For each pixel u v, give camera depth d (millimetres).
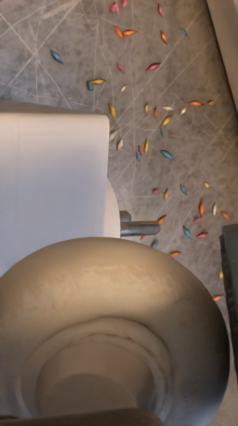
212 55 340
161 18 327
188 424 149
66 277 143
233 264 129
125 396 135
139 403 136
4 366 146
